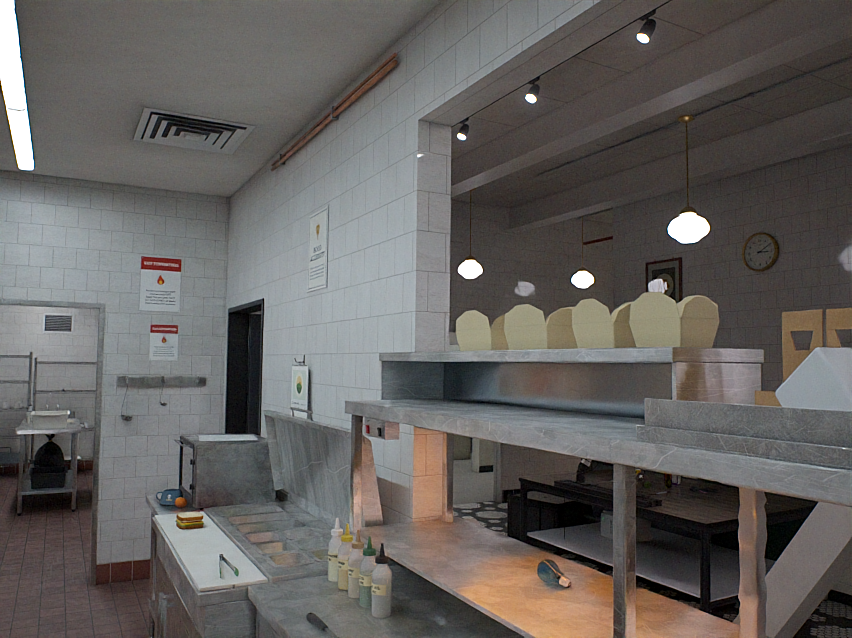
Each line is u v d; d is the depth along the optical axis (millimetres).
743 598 1405
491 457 10552
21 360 9754
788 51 3468
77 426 7606
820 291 5424
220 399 5427
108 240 5089
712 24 3801
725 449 1031
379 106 2943
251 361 5373
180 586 2630
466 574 1888
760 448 979
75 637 3982
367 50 2899
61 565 5382
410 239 2629
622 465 1239
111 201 5112
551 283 8675
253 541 2871
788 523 5007
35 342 9851
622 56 4228
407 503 2563
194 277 5377
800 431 947
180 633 2592
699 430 1098
